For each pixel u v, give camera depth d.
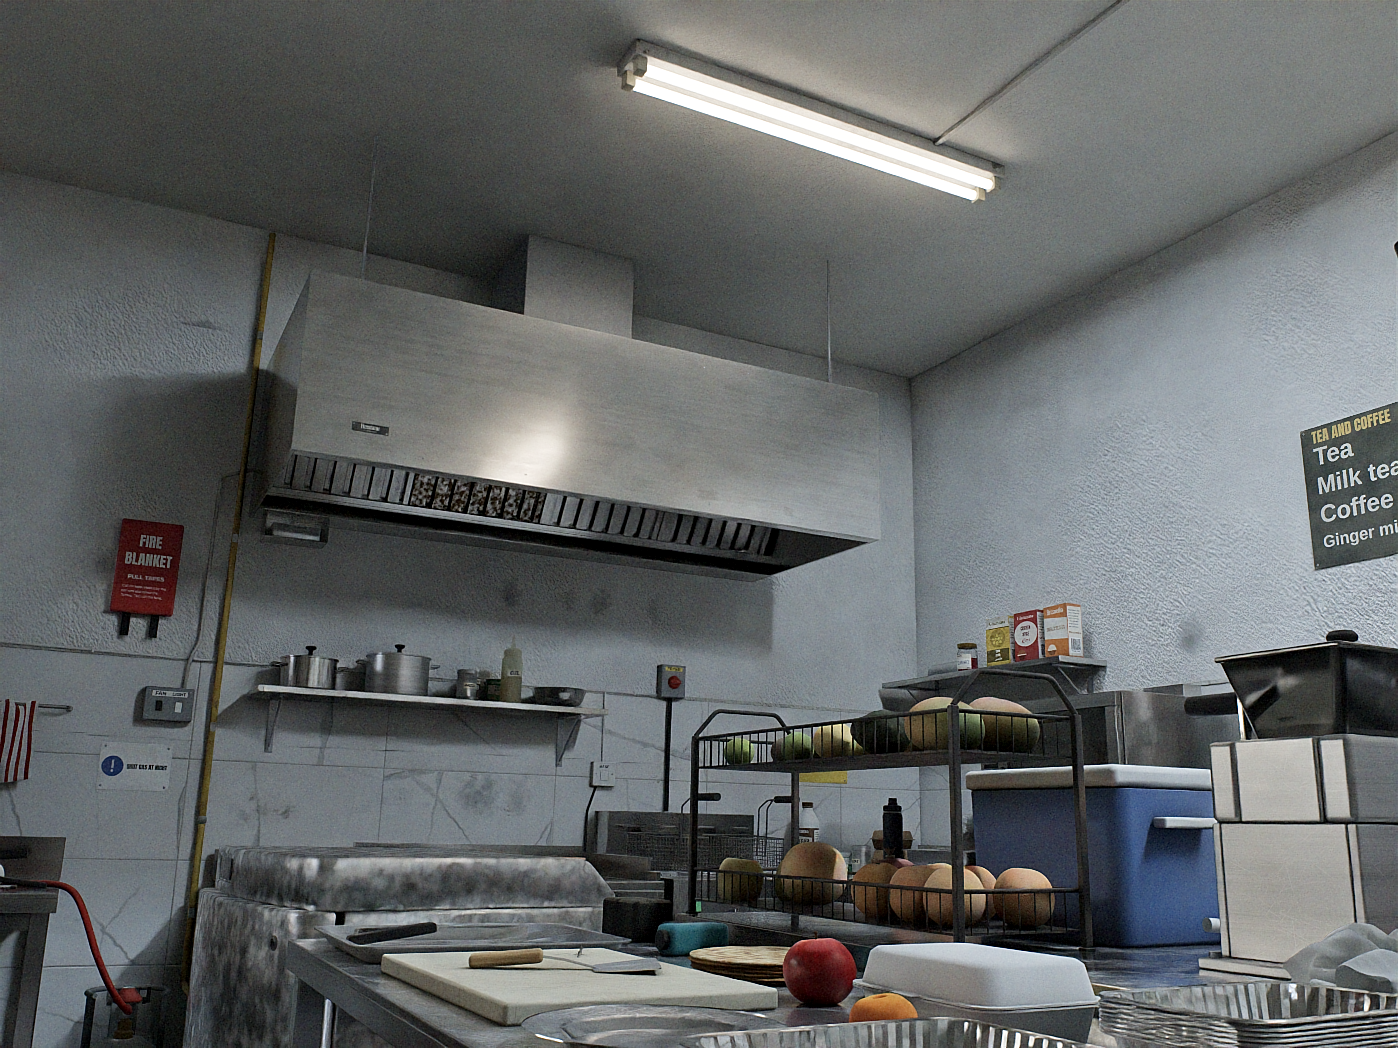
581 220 3.965
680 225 3.984
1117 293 4.231
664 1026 0.987
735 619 4.613
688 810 4.351
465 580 4.141
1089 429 4.267
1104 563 4.117
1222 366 3.778
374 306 3.301
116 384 3.740
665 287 4.448
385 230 4.059
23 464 3.568
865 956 1.481
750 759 1.842
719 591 4.606
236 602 3.772
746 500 3.738
